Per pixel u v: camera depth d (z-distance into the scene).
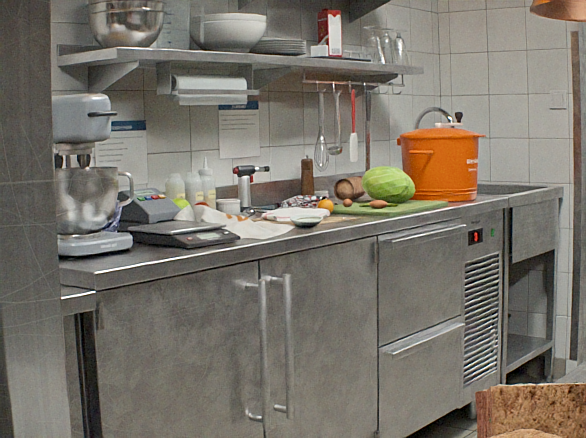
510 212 3.480
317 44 3.443
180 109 2.892
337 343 2.556
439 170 3.176
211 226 2.270
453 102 4.171
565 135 3.821
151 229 2.225
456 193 3.191
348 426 2.625
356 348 2.634
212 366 2.152
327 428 2.541
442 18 4.156
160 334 2.013
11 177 0.307
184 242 2.148
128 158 2.724
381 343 2.740
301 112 3.385
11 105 0.305
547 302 3.883
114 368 1.908
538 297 3.984
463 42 4.100
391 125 3.882
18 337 0.312
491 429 0.701
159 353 2.013
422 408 2.968
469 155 3.196
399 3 3.896
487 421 0.737
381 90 3.809
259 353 2.288
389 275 2.754
